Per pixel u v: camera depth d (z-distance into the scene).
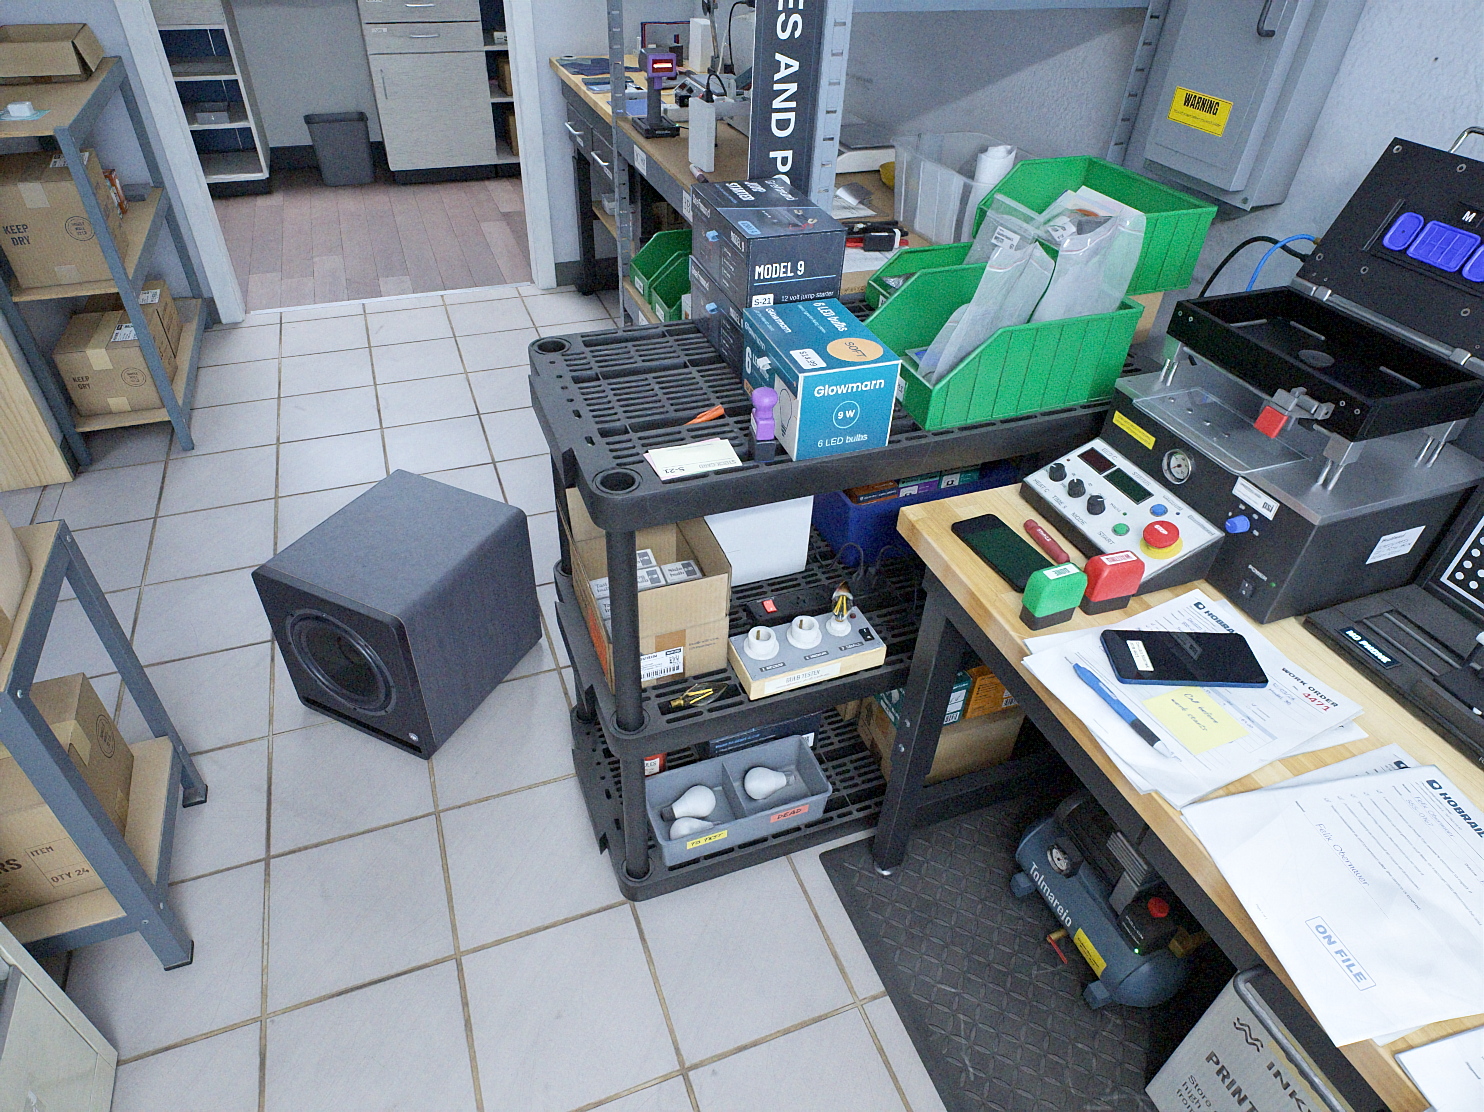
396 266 3.889
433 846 1.683
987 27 1.850
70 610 2.147
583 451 1.134
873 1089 1.380
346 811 1.736
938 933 1.576
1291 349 1.084
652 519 1.094
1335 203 1.251
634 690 1.292
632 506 1.071
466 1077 1.374
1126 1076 1.402
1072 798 1.489
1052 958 1.548
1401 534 1.034
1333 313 1.111
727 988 1.494
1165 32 1.455
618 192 2.502
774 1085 1.380
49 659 2.021
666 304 2.507
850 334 1.145
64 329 2.735
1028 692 1.085
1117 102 1.574
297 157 4.906
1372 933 0.748
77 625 2.108
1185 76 1.320
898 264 1.509
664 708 1.398
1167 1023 1.468
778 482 1.130
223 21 4.070
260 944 1.525
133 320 2.441
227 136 4.761
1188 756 0.898
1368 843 0.816
